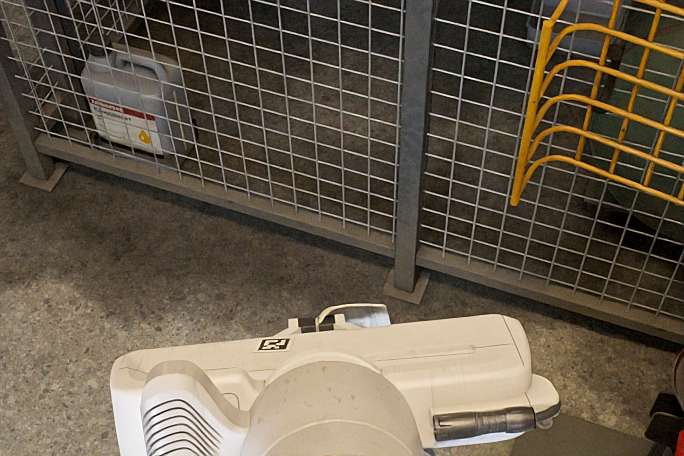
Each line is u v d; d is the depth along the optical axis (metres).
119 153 2.256
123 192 2.237
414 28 1.512
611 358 1.978
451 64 2.453
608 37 1.281
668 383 1.945
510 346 0.479
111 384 0.467
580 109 2.361
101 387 1.958
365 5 2.580
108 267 2.121
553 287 1.920
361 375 0.422
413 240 1.923
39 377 1.972
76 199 2.228
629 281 2.081
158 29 2.539
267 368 0.484
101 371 1.978
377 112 2.365
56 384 1.963
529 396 0.459
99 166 2.132
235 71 2.450
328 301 2.064
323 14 2.562
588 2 2.521
